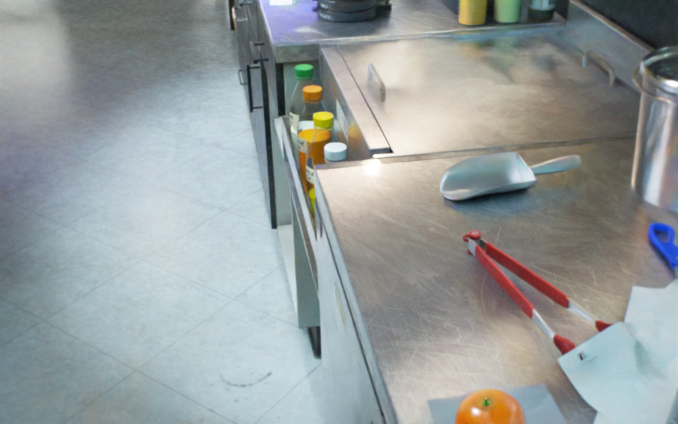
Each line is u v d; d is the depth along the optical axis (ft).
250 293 8.448
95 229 9.621
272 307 8.231
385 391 2.830
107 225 9.697
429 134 4.660
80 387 7.241
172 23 16.697
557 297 3.180
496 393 2.543
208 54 14.982
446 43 6.047
